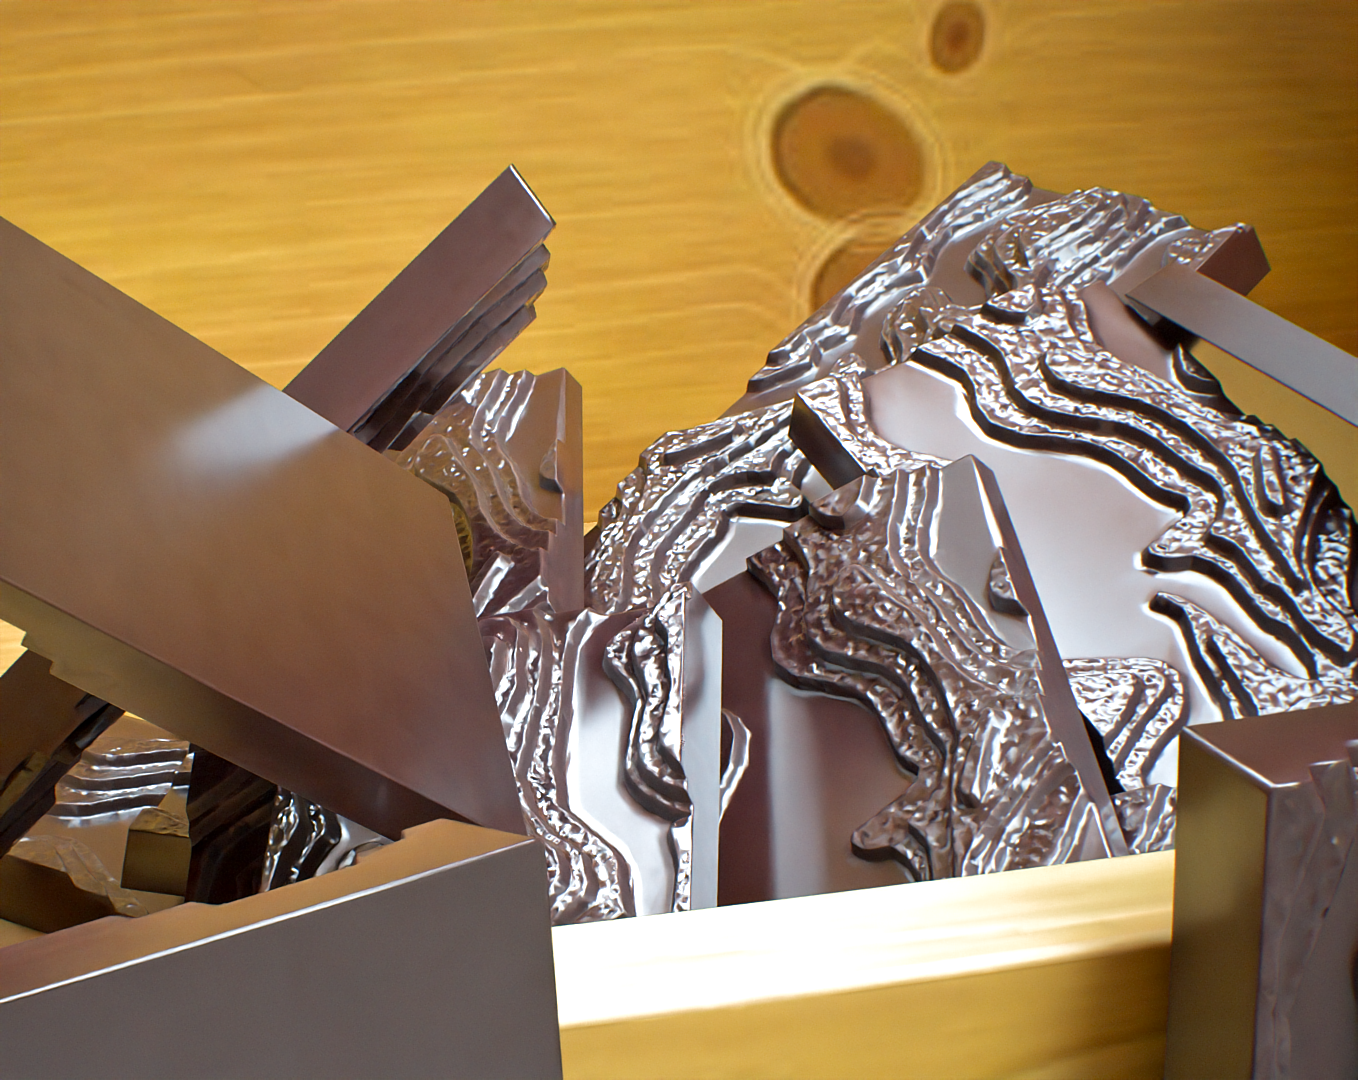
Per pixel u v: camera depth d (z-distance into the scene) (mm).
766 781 318
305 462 302
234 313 490
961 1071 177
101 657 252
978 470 330
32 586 242
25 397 260
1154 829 289
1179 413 349
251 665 266
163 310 487
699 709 313
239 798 354
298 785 277
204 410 289
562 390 396
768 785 318
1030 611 309
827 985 170
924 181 504
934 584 318
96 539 256
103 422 270
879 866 298
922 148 501
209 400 292
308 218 483
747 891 309
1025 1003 175
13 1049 137
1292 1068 170
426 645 301
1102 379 357
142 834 368
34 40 455
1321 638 319
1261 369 346
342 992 147
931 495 330
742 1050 171
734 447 388
